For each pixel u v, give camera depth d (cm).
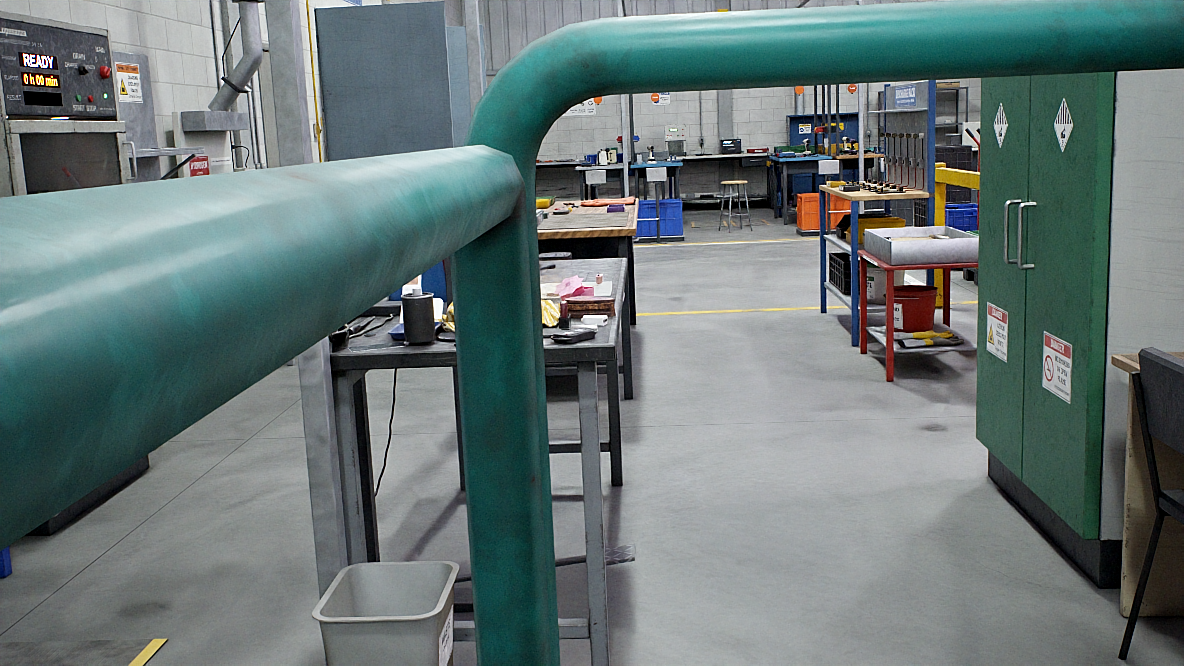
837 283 784.5
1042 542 371.0
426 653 242.6
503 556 46.0
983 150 414.5
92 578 376.9
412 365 268.4
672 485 446.9
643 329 793.9
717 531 394.3
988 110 406.8
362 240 19.6
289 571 375.3
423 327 273.5
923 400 561.9
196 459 514.8
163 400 11.7
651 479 455.7
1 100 392.0
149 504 452.7
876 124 1871.9
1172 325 318.6
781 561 364.9
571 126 1894.2
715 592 343.1
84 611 350.2
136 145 654.8
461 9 1868.6
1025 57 45.9
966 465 455.4
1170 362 258.9
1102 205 313.8
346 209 19.5
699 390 604.4
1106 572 332.0
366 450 332.9
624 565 367.5
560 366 593.9
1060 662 290.1
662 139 1891.4
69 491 10.1
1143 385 274.5
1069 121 329.4
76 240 10.8
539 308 49.6
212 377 13.1
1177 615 313.2
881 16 45.9
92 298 10.4
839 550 372.0
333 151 1050.4
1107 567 331.8
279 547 398.0
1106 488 327.6
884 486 434.2
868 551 370.0
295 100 251.7
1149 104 308.3
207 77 770.4
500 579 46.2
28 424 8.8
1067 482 341.7
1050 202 347.5
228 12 800.3
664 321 822.5
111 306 10.7
